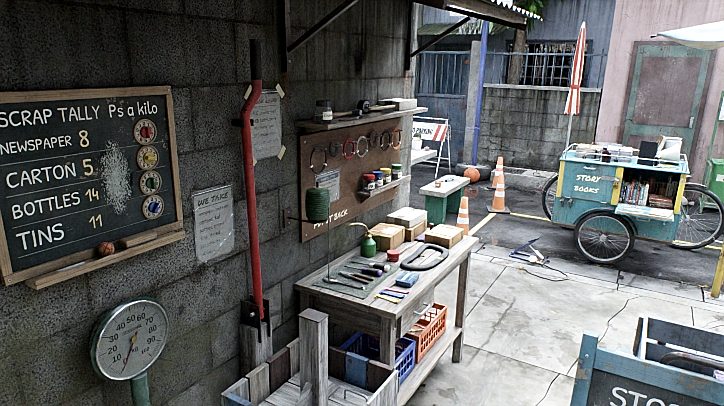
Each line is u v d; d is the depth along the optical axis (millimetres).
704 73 6354
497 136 7960
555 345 3233
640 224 4391
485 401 2684
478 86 7532
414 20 2844
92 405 1447
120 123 1367
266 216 1989
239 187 1830
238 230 1862
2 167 1134
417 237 2788
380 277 2293
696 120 6514
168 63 1484
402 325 2092
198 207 1669
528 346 3215
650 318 2477
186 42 1527
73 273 1255
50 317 1299
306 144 2113
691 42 1672
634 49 6691
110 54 1325
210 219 1725
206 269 1752
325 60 2164
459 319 2951
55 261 1265
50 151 1219
